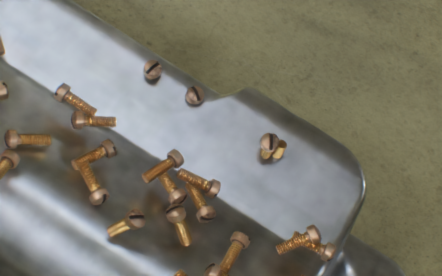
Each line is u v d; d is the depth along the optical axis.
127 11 0.887
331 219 0.670
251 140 0.679
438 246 0.841
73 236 0.629
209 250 0.642
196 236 0.645
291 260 0.656
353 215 0.672
